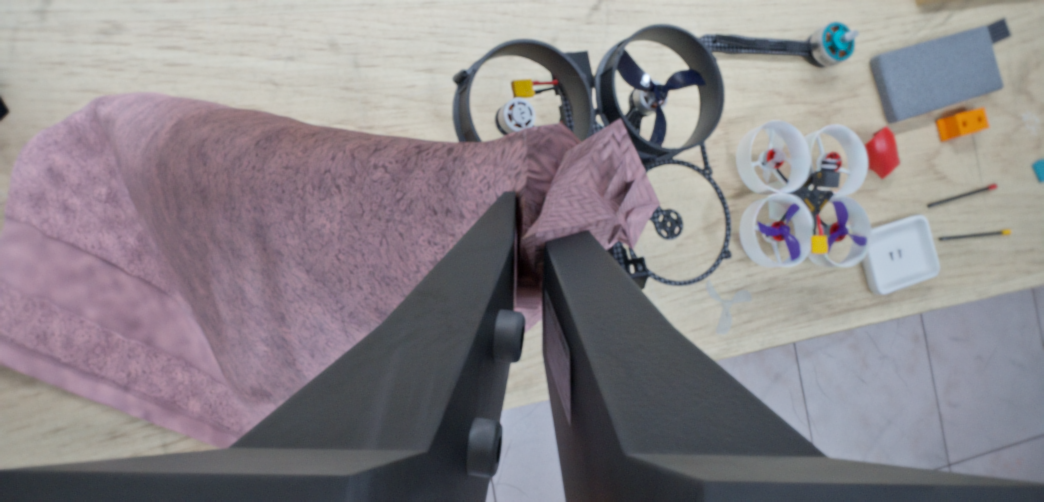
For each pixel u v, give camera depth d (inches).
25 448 17.54
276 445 2.94
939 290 26.16
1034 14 28.53
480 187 5.31
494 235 4.38
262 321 9.90
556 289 4.08
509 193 4.86
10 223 17.23
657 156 20.46
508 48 18.79
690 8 23.91
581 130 19.37
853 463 2.65
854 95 25.65
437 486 3.14
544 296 4.50
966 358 70.95
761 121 24.42
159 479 2.09
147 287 18.18
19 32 18.12
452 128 21.24
